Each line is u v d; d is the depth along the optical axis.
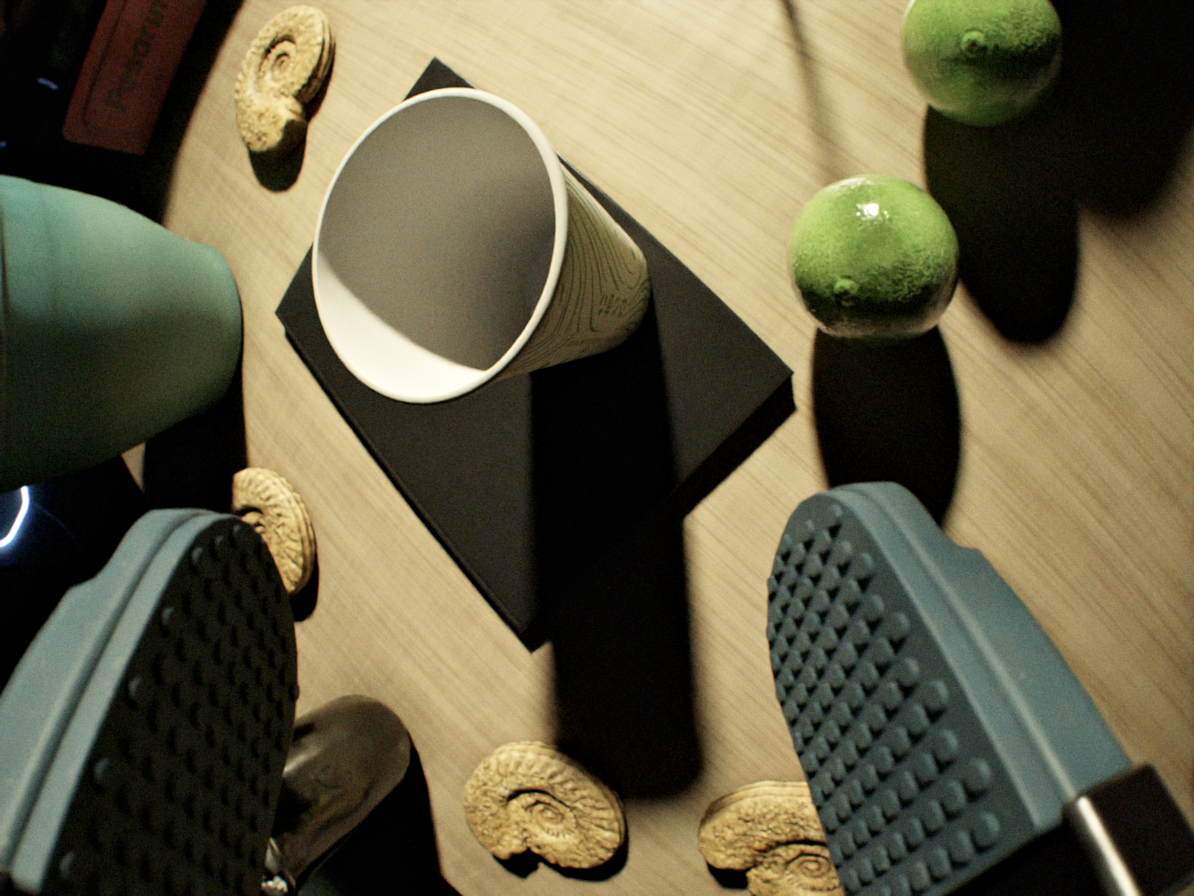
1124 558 0.172
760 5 0.198
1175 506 0.161
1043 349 0.178
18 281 0.184
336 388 0.296
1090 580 0.178
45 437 0.216
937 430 0.198
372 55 0.274
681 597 0.247
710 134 0.216
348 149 0.287
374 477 0.306
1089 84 0.153
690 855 0.262
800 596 0.075
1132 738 0.172
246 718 0.061
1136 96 0.145
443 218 0.184
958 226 0.185
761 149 0.209
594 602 0.263
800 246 0.164
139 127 0.336
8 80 0.564
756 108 0.207
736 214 0.217
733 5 0.203
